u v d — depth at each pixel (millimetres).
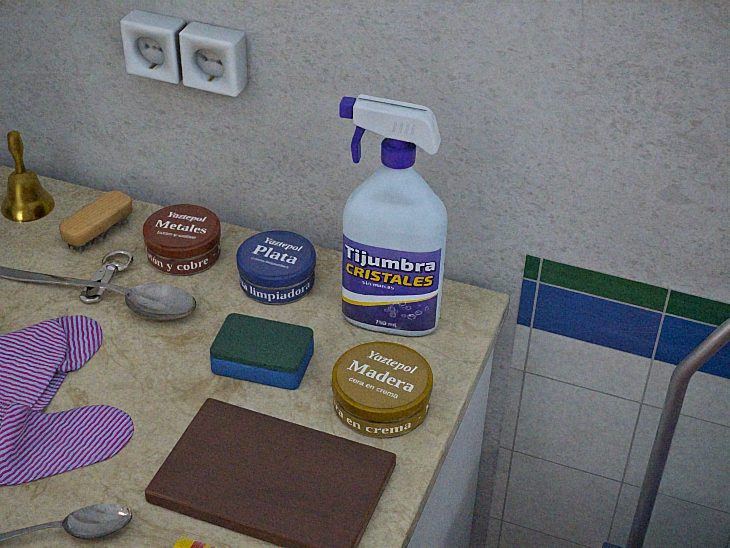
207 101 1318
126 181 1441
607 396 1363
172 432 1134
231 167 1364
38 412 1136
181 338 1238
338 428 1143
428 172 1265
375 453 1095
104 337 1237
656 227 1201
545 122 1174
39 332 1216
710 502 1406
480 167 1236
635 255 1231
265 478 1069
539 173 1213
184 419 1148
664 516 1449
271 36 1233
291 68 1248
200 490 1056
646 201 1187
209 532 1043
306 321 1263
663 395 1331
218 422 1121
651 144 1146
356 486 1063
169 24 1247
